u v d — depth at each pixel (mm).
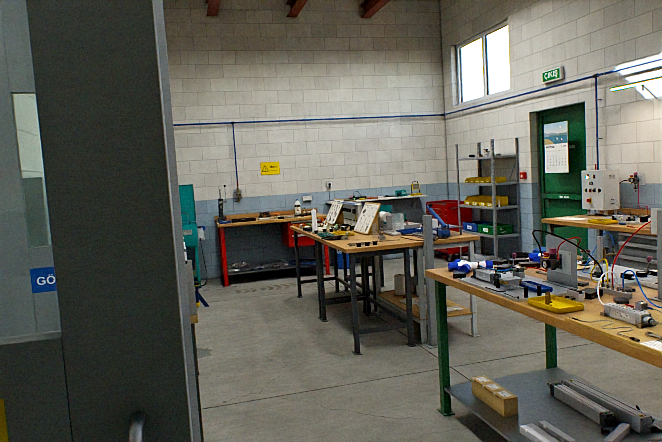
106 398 771
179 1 7918
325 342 4850
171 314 783
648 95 5164
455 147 8057
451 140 8981
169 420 793
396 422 3240
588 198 5636
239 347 4863
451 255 8437
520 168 7214
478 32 7995
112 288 762
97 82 739
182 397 795
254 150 8344
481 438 2989
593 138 5897
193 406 2166
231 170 8273
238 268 8080
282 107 8412
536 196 7046
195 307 2608
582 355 4137
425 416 3294
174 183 2090
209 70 8092
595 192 5533
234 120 8235
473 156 7888
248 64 8234
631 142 5405
